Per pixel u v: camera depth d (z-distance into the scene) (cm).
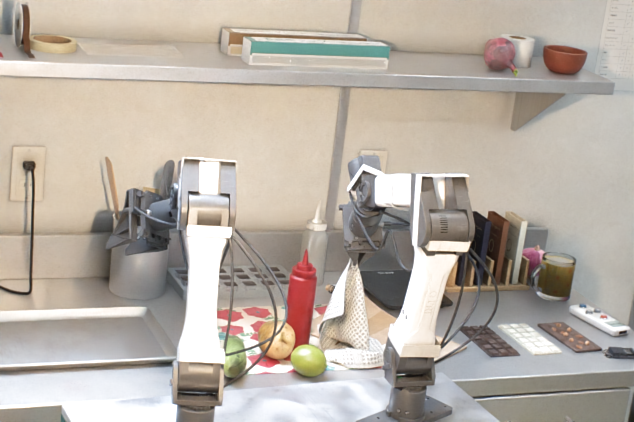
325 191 320.0
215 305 223.8
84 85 291.1
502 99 329.6
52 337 269.0
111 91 293.7
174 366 222.6
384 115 319.4
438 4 315.4
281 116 310.0
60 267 298.9
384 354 241.2
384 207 254.6
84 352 264.0
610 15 333.1
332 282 317.1
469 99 326.3
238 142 308.2
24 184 292.9
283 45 281.1
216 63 277.1
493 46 301.2
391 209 328.0
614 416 289.9
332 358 272.3
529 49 310.7
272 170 313.4
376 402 248.7
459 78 293.4
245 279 306.1
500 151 334.0
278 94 308.0
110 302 290.0
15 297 286.5
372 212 255.3
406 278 320.2
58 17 284.6
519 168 337.6
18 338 266.7
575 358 290.2
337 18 307.4
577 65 307.8
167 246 266.5
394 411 240.1
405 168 325.9
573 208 347.2
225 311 292.3
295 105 310.4
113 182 286.2
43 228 297.9
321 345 276.7
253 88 305.4
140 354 266.1
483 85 296.1
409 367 238.7
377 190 246.4
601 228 352.4
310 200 319.4
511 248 326.4
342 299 269.8
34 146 291.2
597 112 340.7
